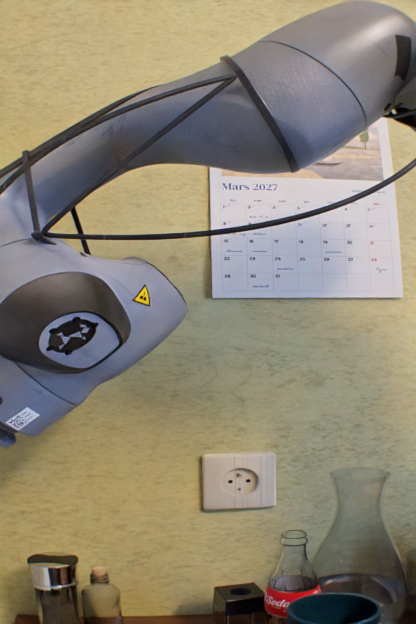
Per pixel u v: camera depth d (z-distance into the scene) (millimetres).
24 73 676
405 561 675
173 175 683
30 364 399
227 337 675
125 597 642
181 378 667
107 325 400
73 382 456
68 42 684
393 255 695
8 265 372
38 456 646
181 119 366
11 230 399
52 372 442
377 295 689
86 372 455
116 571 643
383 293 690
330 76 368
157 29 695
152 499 654
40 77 677
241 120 377
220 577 654
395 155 710
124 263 450
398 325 694
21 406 443
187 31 699
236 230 336
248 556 659
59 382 449
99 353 419
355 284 687
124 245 672
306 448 674
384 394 687
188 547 653
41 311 364
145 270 456
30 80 676
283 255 682
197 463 662
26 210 442
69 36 684
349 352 686
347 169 699
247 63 377
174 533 653
